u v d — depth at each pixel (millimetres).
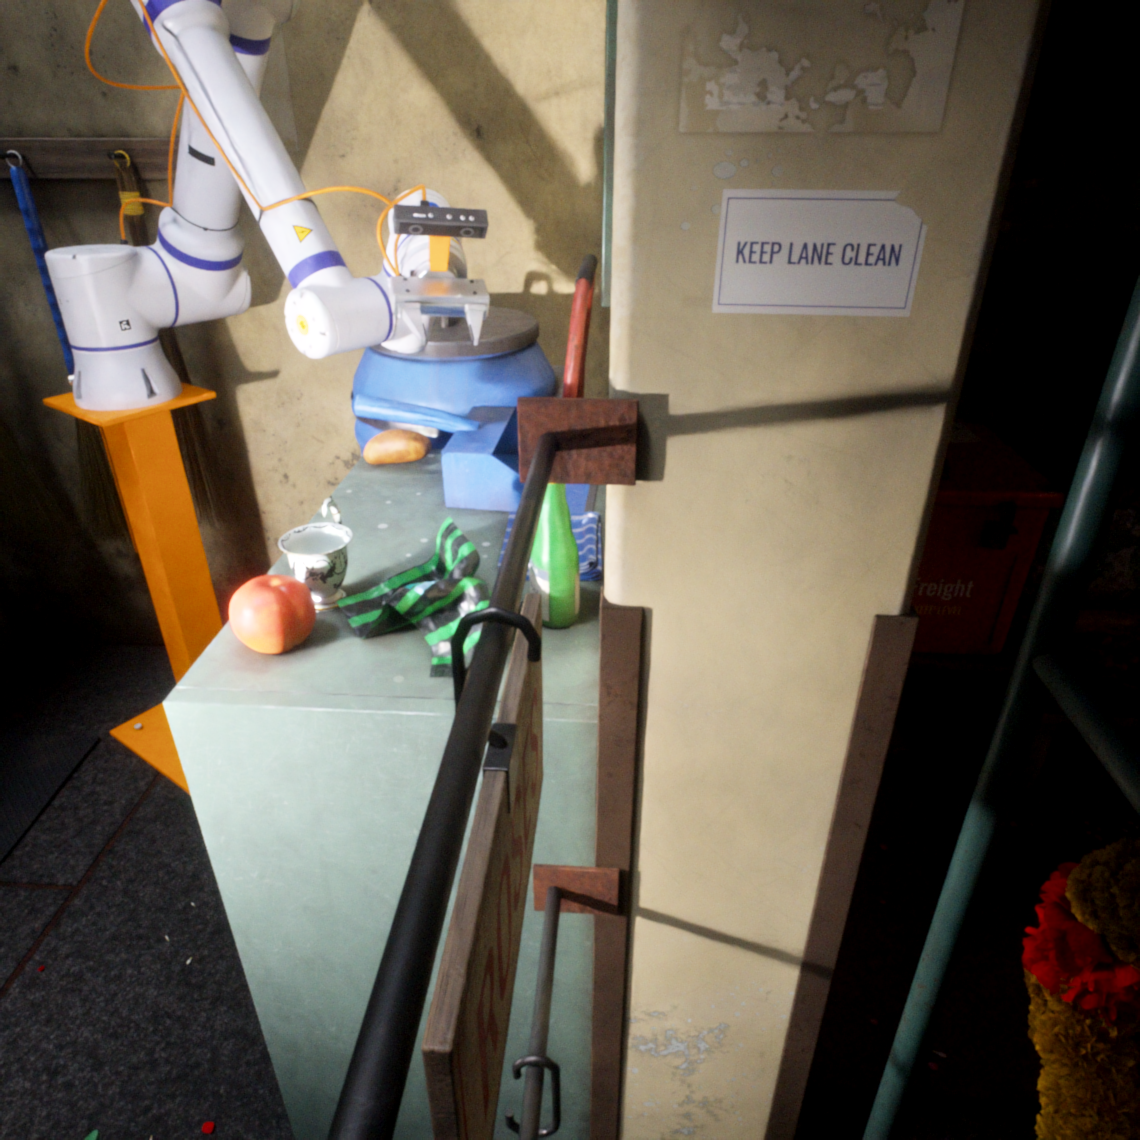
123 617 2387
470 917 295
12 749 2013
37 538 2276
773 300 500
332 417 2043
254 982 989
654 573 599
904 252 482
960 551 1568
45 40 1688
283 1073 1081
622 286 506
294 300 1173
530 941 917
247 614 811
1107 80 1595
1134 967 503
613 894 758
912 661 1668
